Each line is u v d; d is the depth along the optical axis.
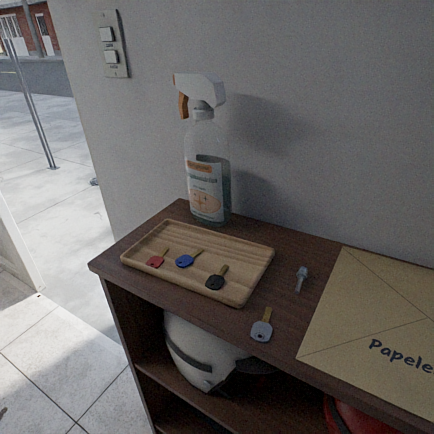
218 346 0.518
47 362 1.363
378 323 0.380
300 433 0.529
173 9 0.498
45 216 2.443
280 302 0.419
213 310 0.414
